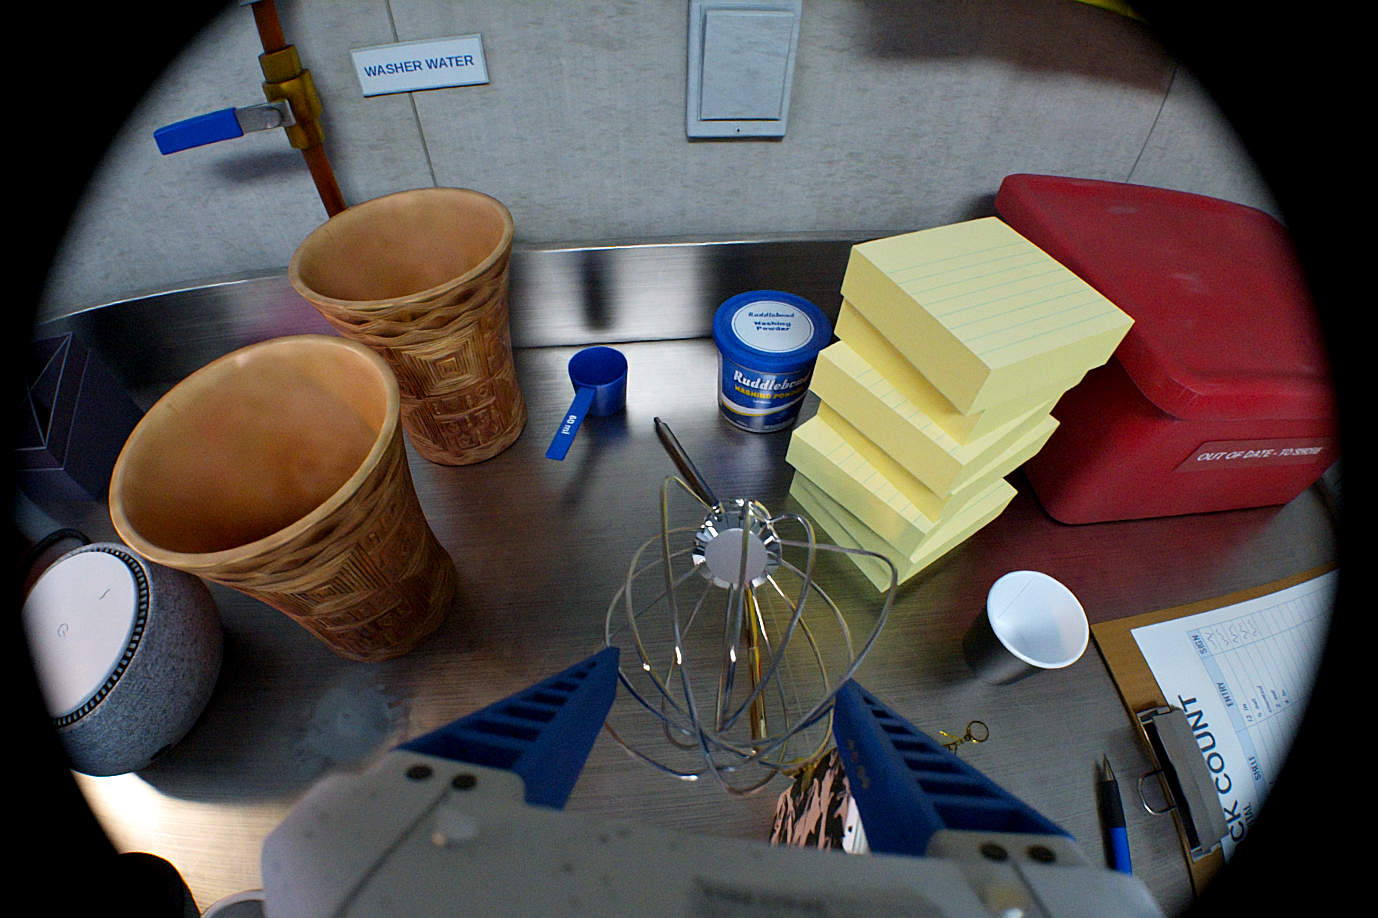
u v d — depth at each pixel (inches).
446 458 17.62
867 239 18.87
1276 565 15.86
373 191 16.72
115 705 10.09
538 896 2.30
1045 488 16.80
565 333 20.85
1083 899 2.41
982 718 13.43
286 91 12.46
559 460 16.29
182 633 11.63
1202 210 16.50
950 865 2.71
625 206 18.15
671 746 13.08
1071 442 15.42
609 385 17.92
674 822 12.12
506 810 2.89
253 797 12.03
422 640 14.32
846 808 6.64
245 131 12.42
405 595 12.89
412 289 16.59
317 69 13.67
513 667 14.13
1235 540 16.44
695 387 20.08
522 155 16.47
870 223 19.38
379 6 12.72
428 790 2.97
